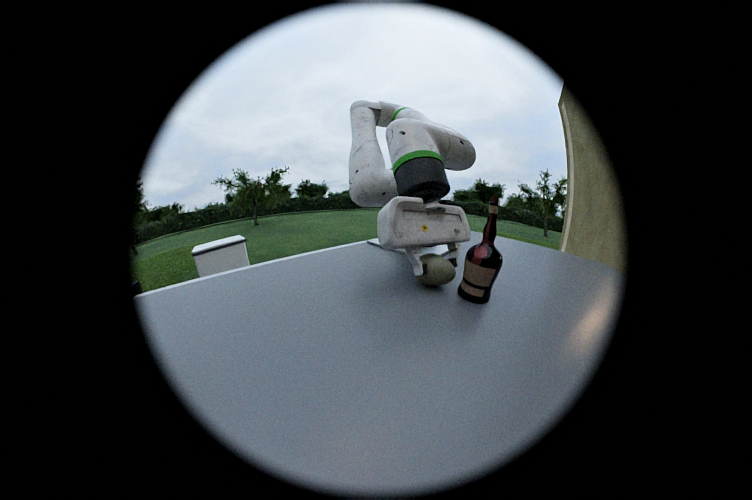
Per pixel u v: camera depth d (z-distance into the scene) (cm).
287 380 8.8
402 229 20.8
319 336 14.6
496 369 9.1
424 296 22.9
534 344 9.9
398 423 6.3
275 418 5.2
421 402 7.8
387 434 5.5
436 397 8.0
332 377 10.0
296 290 23.4
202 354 7.2
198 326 10.2
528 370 7.5
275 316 16.6
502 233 591.0
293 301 20.4
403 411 7.2
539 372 6.6
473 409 6.2
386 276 29.8
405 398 8.3
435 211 24.0
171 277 120.9
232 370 7.5
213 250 61.6
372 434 5.5
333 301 21.4
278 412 5.8
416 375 10.4
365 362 11.9
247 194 582.8
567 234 100.6
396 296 23.1
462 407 6.7
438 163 22.1
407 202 21.0
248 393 6.2
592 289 13.8
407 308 20.1
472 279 19.7
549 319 12.4
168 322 7.5
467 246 52.7
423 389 8.9
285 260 36.8
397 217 20.6
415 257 22.0
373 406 7.7
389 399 8.3
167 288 13.8
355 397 8.4
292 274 29.2
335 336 14.9
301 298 21.4
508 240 67.5
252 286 22.8
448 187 23.2
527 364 8.1
